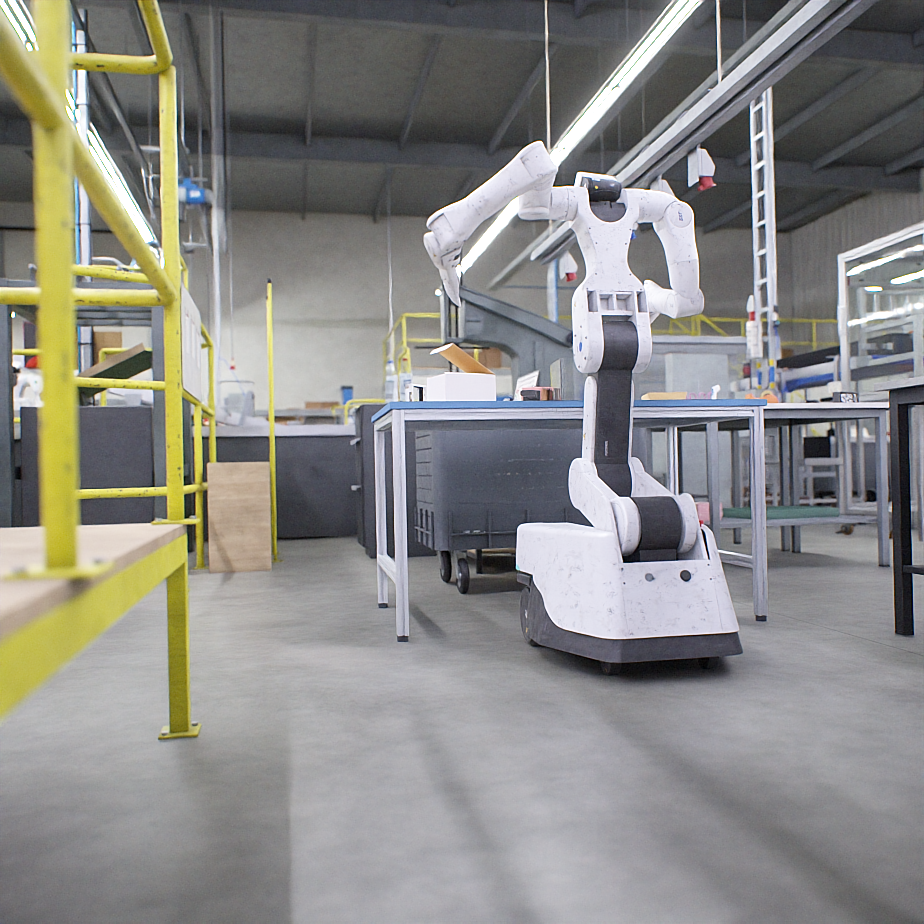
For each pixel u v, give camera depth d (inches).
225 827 52.97
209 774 62.41
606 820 52.78
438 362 820.31
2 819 54.97
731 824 51.79
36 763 65.65
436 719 74.95
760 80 138.10
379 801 56.61
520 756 64.85
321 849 49.58
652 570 88.02
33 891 45.29
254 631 118.77
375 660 98.88
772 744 66.35
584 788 58.11
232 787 59.72
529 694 82.56
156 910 43.03
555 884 44.81
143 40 256.86
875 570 170.15
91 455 201.68
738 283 882.73
